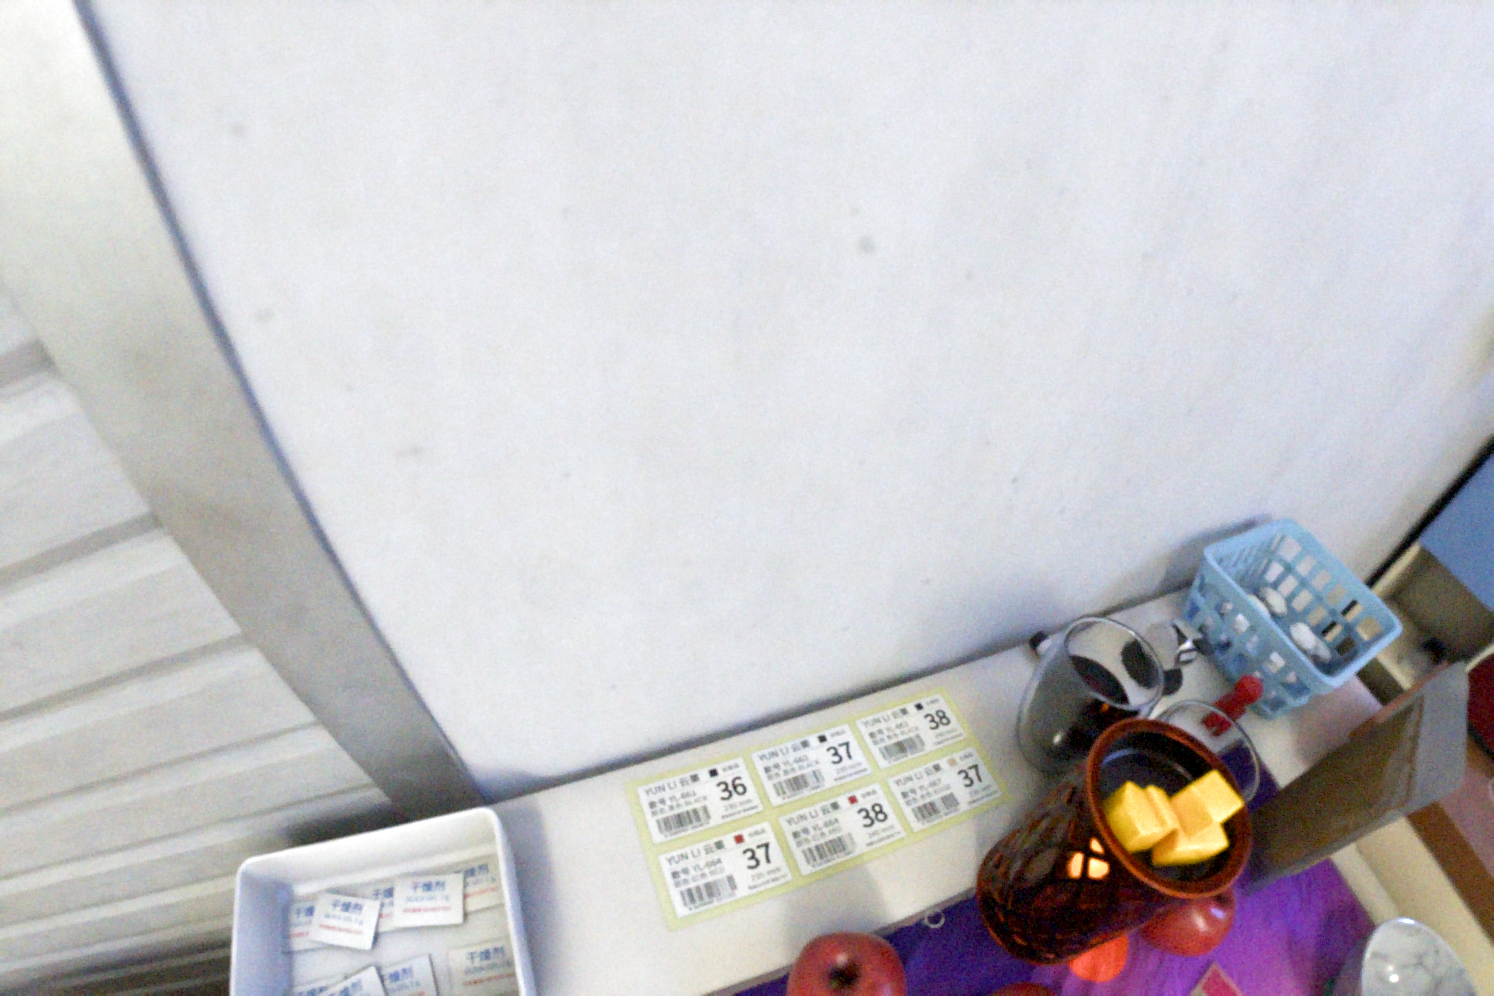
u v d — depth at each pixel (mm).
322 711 303
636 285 208
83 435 153
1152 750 297
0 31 71
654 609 350
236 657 259
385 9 112
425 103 136
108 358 141
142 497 180
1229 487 488
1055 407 332
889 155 194
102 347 138
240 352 167
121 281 128
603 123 160
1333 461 540
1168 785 286
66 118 92
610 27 137
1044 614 535
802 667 454
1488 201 284
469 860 388
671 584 340
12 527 159
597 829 412
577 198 176
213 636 240
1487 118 222
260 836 368
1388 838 365
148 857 340
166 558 204
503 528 271
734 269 215
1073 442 362
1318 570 523
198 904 407
